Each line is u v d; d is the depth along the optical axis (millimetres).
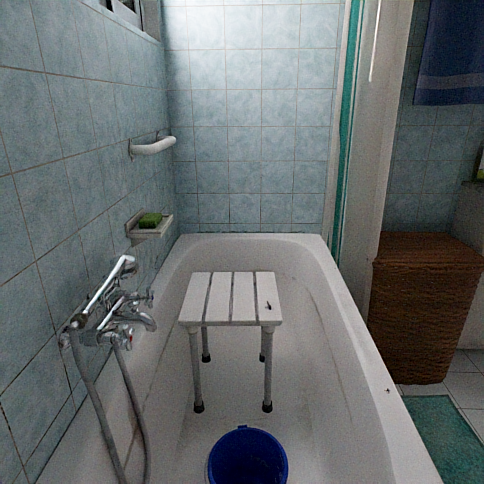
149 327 728
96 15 795
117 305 752
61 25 653
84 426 673
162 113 1356
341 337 1003
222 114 1466
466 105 1420
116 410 751
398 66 1055
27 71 556
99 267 813
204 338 1376
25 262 551
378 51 1072
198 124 1485
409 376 1442
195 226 1665
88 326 760
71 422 683
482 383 1470
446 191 1559
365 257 1332
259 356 1425
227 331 1609
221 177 1570
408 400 1373
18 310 535
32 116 568
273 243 1601
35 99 576
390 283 1276
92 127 776
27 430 559
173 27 1349
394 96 1087
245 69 1397
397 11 1025
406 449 622
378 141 1169
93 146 781
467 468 1125
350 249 1332
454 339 1380
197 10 1324
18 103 535
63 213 660
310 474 985
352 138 1182
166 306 1180
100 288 686
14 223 526
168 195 1457
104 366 827
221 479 920
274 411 1189
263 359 1411
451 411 1323
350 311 1036
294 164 1536
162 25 1347
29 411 563
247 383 1309
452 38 1263
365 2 1035
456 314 1311
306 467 1004
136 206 1066
